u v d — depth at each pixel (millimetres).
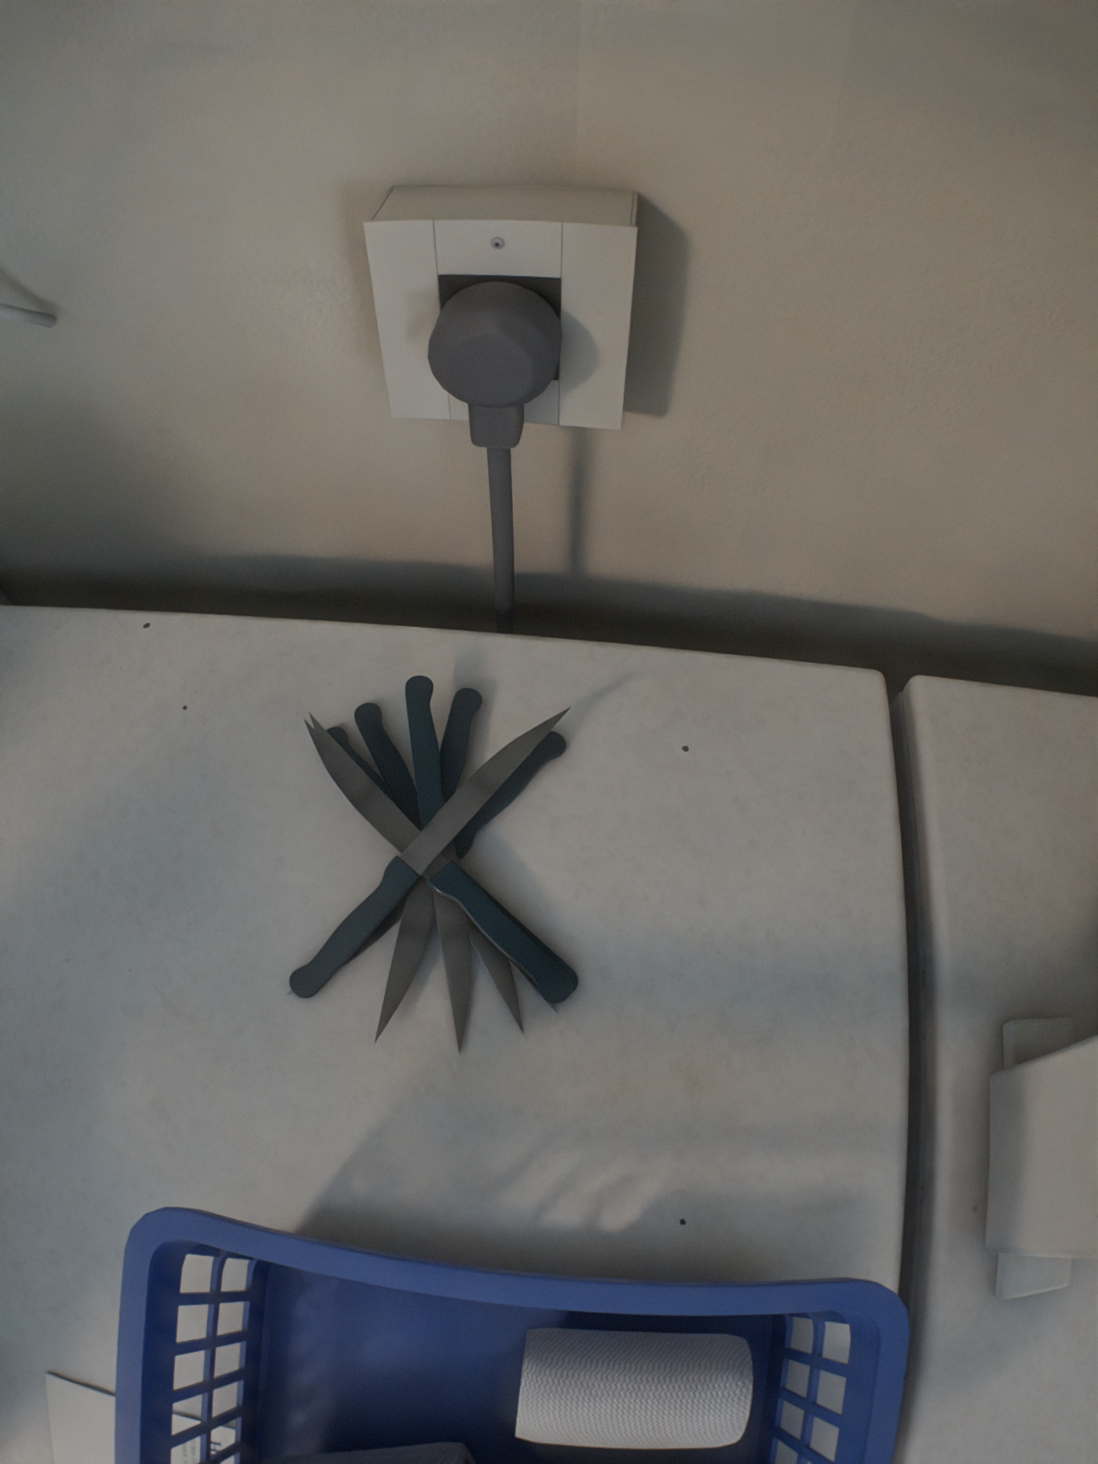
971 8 218
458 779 415
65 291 377
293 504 537
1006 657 606
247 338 417
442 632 470
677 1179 330
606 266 328
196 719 438
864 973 378
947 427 429
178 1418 250
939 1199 322
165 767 423
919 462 456
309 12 249
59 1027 348
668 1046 361
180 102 283
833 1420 210
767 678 460
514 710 446
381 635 468
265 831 407
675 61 271
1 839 396
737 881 401
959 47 237
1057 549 496
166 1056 346
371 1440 256
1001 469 448
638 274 374
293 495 530
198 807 412
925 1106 363
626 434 468
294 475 513
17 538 575
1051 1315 282
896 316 372
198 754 428
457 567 584
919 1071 376
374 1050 356
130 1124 327
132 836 402
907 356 393
